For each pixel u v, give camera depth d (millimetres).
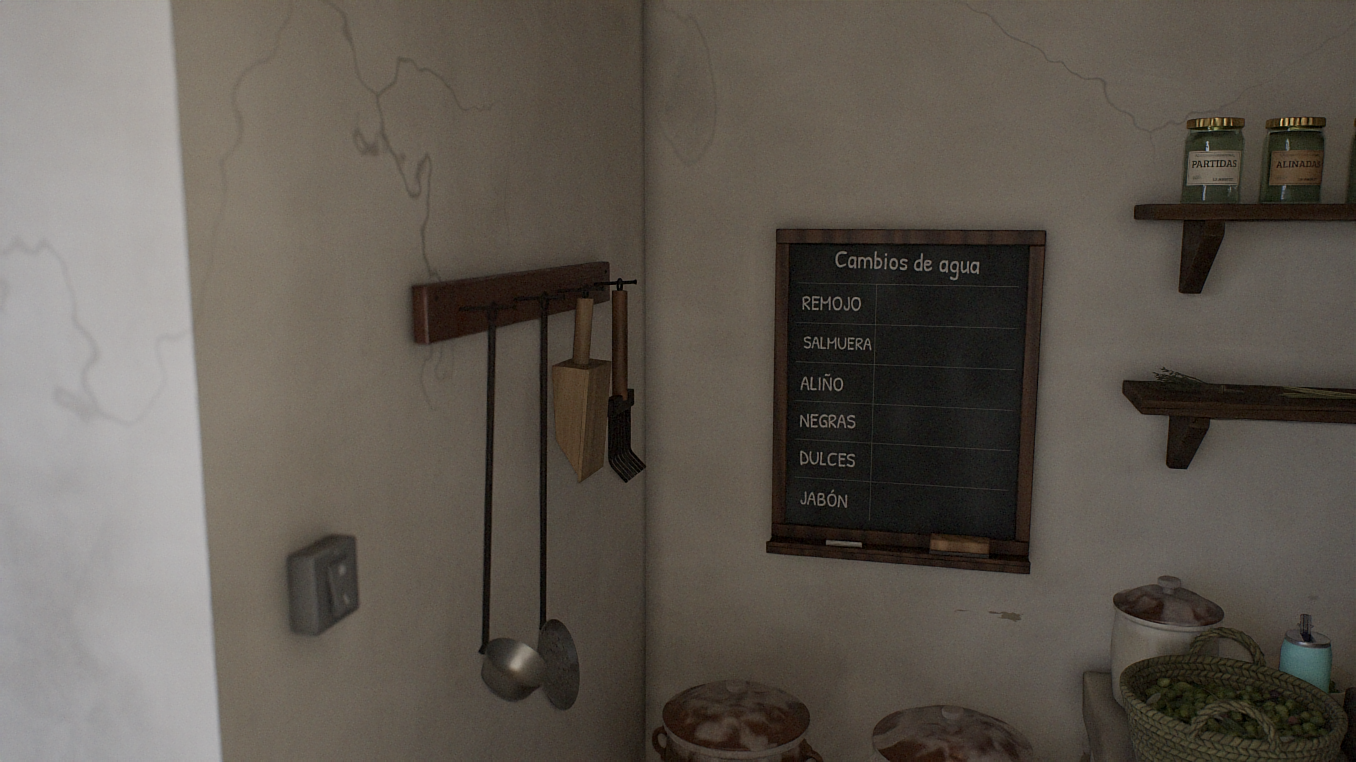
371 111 1160
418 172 1266
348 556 1086
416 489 1295
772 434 2179
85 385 935
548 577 1735
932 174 2028
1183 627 1817
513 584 1597
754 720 1968
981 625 2131
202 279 910
